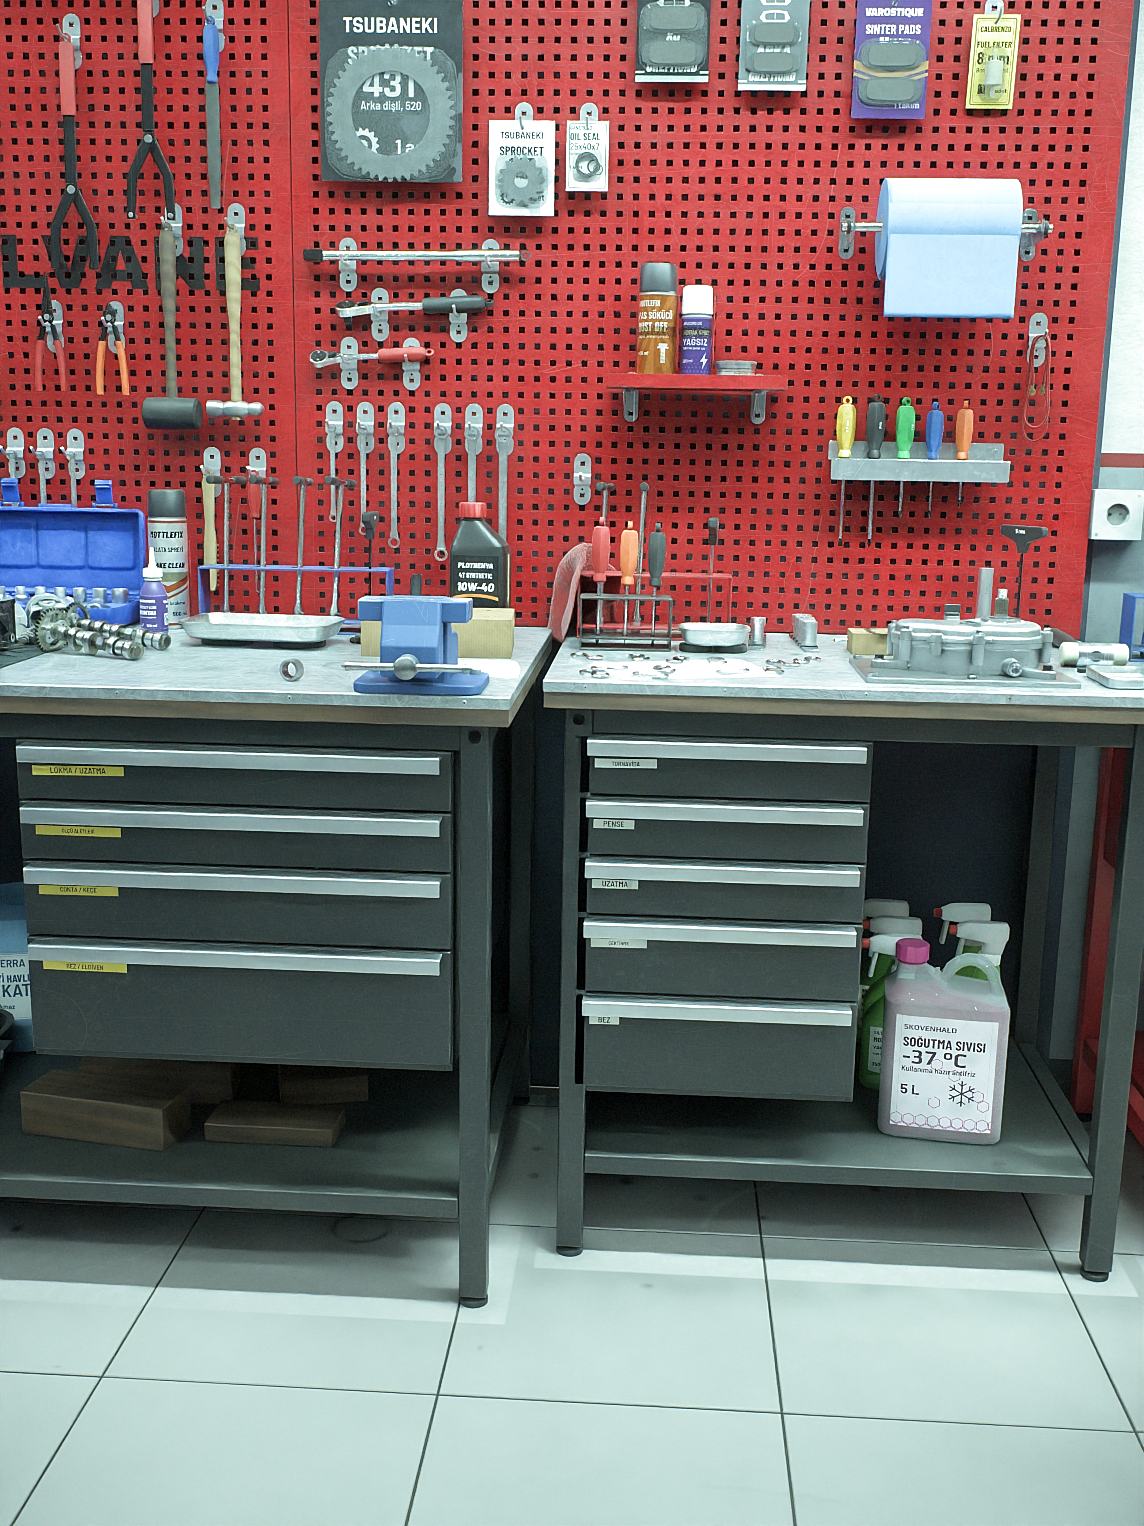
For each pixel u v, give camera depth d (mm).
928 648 2216
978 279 2431
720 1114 2459
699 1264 2331
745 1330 2159
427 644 1933
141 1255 2330
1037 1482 1853
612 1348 2111
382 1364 2066
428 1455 1883
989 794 2793
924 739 2156
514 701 2065
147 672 2143
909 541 2675
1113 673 2263
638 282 2615
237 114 2600
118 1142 2310
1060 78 2510
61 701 2028
